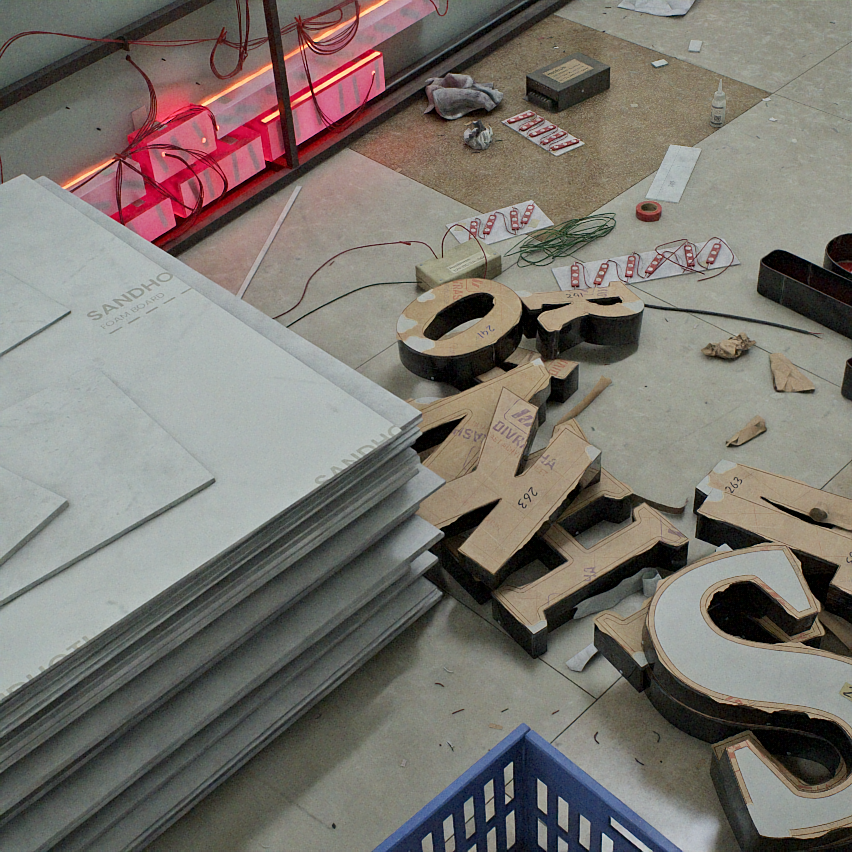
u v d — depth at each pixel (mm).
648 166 2946
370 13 3092
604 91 3204
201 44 2751
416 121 3153
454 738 1875
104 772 1645
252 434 1713
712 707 1744
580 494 2131
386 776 1836
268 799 1820
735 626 1962
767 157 2944
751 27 3402
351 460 1667
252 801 1820
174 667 1601
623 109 3136
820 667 1760
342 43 3000
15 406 1770
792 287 2509
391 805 1802
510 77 3284
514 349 2402
